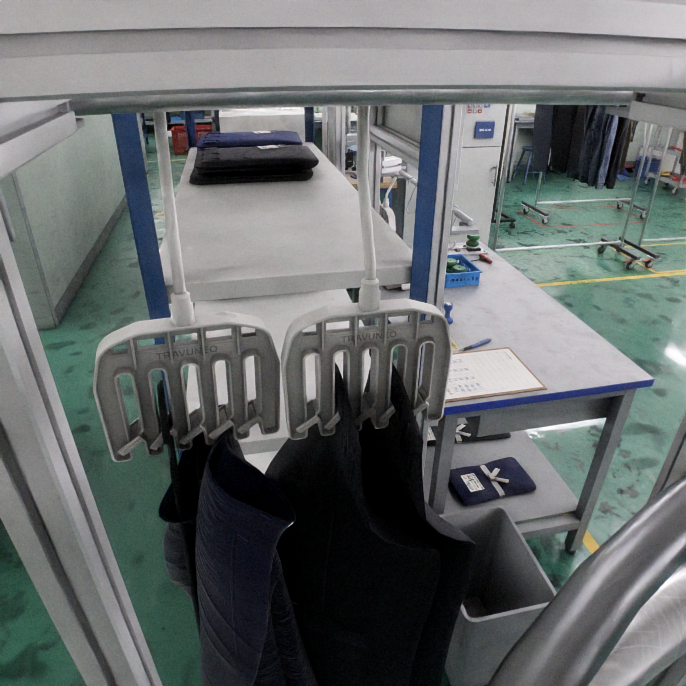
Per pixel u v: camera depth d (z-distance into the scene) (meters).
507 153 3.782
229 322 0.536
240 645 0.610
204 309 1.593
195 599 0.680
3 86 0.192
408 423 0.557
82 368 2.980
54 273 3.468
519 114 7.136
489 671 1.440
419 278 0.954
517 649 0.107
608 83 0.238
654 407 2.657
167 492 0.612
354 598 0.778
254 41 0.211
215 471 0.592
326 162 1.750
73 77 0.195
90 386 2.821
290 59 0.208
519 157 7.448
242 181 1.492
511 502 1.855
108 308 3.652
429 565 0.691
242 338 0.560
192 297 0.892
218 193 1.397
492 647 1.355
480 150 3.640
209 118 10.886
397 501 0.708
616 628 0.110
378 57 0.214
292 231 1.115
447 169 1.081
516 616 1.283
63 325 3.434
